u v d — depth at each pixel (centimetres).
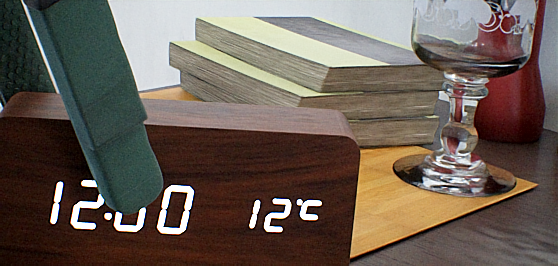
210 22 73.4
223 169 42.9
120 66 38.5
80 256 43.7
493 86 70.0
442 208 56.5
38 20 36.4
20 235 43.3
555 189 61.6
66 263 43.7
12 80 45.5
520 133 70.2
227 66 68.2
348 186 43.4
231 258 44.0
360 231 52.4
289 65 65.4
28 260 43.6
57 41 36.5
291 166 43.0
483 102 70.2
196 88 73.7
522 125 70.0
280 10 94.5
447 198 58.1
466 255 50.9
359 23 88.7
